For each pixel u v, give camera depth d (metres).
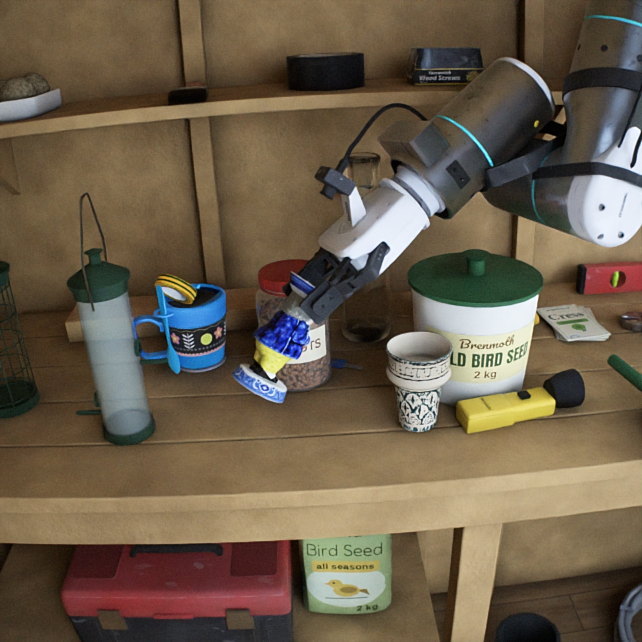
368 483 0.735
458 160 0.708
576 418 0.825
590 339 1.012
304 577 1.172
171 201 1.164
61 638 1.147
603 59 0.641
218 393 0.923
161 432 0.840
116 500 0.724
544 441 0.786
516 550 1.575
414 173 0.722
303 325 0.734
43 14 1.006
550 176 0.698
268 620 1.068
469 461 0.761
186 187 1.154
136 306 1.113
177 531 0.769
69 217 1.165
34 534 0.766
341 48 1.064
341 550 1.130
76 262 1.203
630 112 0.644
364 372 0.959
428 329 0.842
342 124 1.120
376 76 1.086
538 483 0.741
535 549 1.578
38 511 0.728
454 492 0.739
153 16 1.023
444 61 0.926
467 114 0.713
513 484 0.739
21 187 1.134
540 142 0.754
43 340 1.096
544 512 0.784
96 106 0.944
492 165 0.728
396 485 0.731
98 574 1.073
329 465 0.768
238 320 1.092
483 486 0.737
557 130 0.767
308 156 1.141
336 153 1.141
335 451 0.792
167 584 1.058
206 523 0.764
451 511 0.773
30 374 0.989
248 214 1.181
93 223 1.172
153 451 0.803
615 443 0.771
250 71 1.073
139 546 1.115
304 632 1.169
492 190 0.804
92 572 1.077
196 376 0.967
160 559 1.111
